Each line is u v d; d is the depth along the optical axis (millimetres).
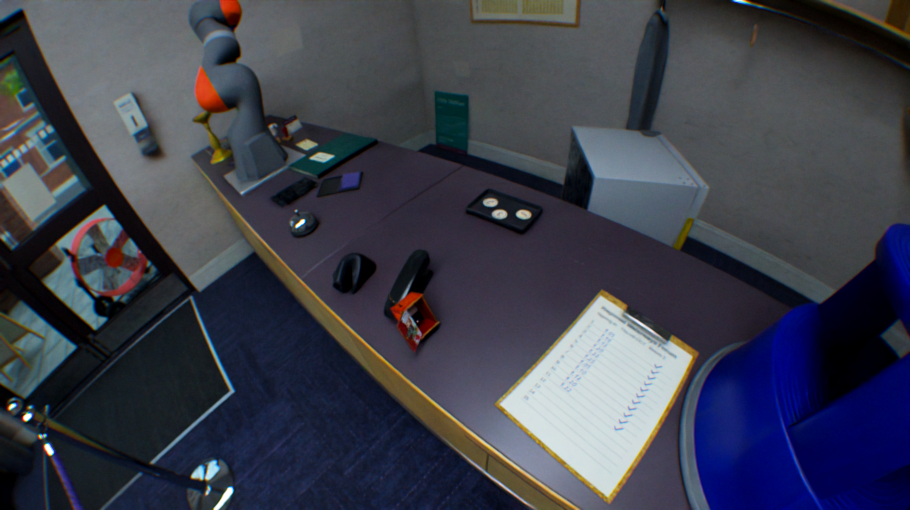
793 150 1135
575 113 2028
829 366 239
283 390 1436
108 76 999
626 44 1487
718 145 1464
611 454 381
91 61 886
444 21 2179
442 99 2755
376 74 2376
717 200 1655
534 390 466
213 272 2040
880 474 101
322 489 1101
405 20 2282
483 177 923
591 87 1824
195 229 1824
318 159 1113
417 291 621
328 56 1990
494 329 558
